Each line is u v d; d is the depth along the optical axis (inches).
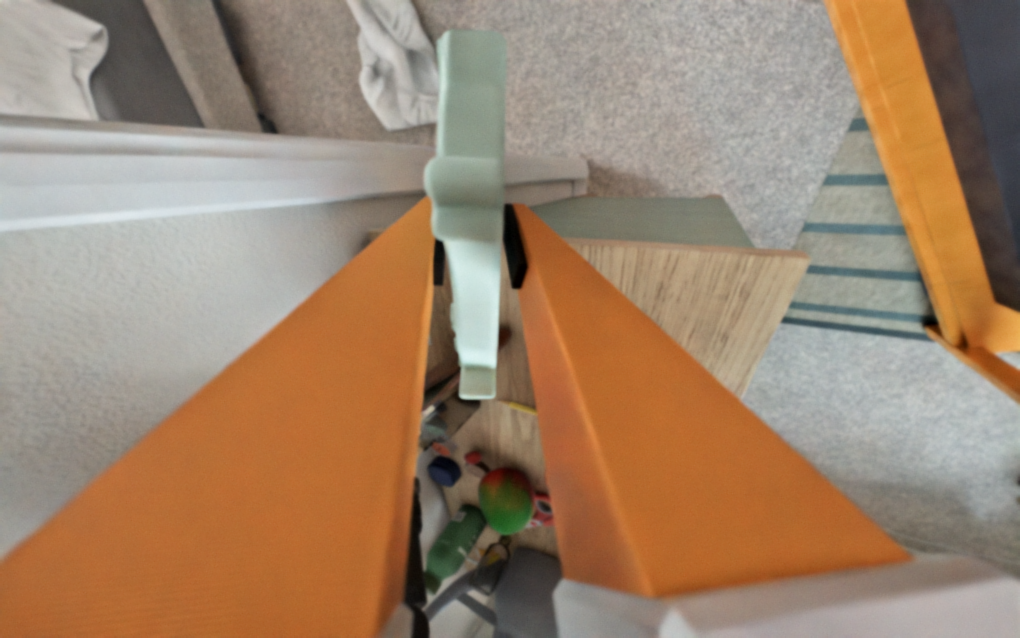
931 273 26.13
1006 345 26.27
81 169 6.91
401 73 36.81
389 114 41.43
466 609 37.16
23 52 33.98
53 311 7.39
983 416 34.55
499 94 2.03
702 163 32.65
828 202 30.31
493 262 2.52
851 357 36.56
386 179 13.61
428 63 37.62
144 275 8.52
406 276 2.02
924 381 35.00
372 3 34.76
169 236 8.76
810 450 44.60
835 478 45.34
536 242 2.68
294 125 50.11
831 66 26.08
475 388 3.74
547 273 2.30
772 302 8.72
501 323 12.99
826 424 41.78
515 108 36.72
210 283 9.77
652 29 29.01
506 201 23.91
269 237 10.87
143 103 39.36
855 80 22.90
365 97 40.63
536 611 19.72
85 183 6.97
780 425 44.40
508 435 16.93
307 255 12.11
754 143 30.32
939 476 39.62
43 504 7.91
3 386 7.04
